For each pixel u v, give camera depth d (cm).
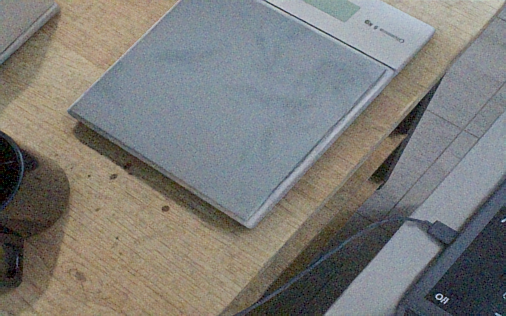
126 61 51.4
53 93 54.6
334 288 135.1
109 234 50.6
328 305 134.2
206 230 50.0
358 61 49.6
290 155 47.9
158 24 52.1
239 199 47.3
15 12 52.0
